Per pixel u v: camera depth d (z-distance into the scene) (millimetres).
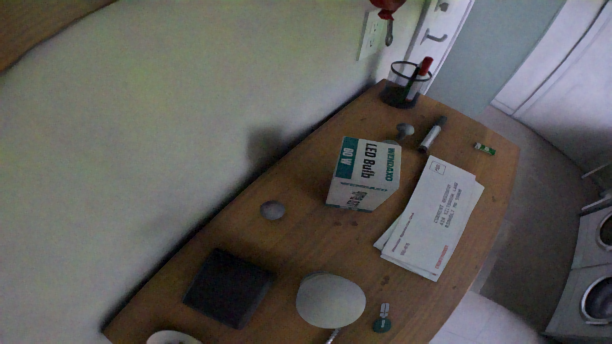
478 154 400
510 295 953
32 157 78
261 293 259
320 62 283
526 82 1335
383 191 245
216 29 133
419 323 251
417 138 411
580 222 1156
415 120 435
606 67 635
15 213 76
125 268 226
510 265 1052
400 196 350
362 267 295
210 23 124
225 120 228
